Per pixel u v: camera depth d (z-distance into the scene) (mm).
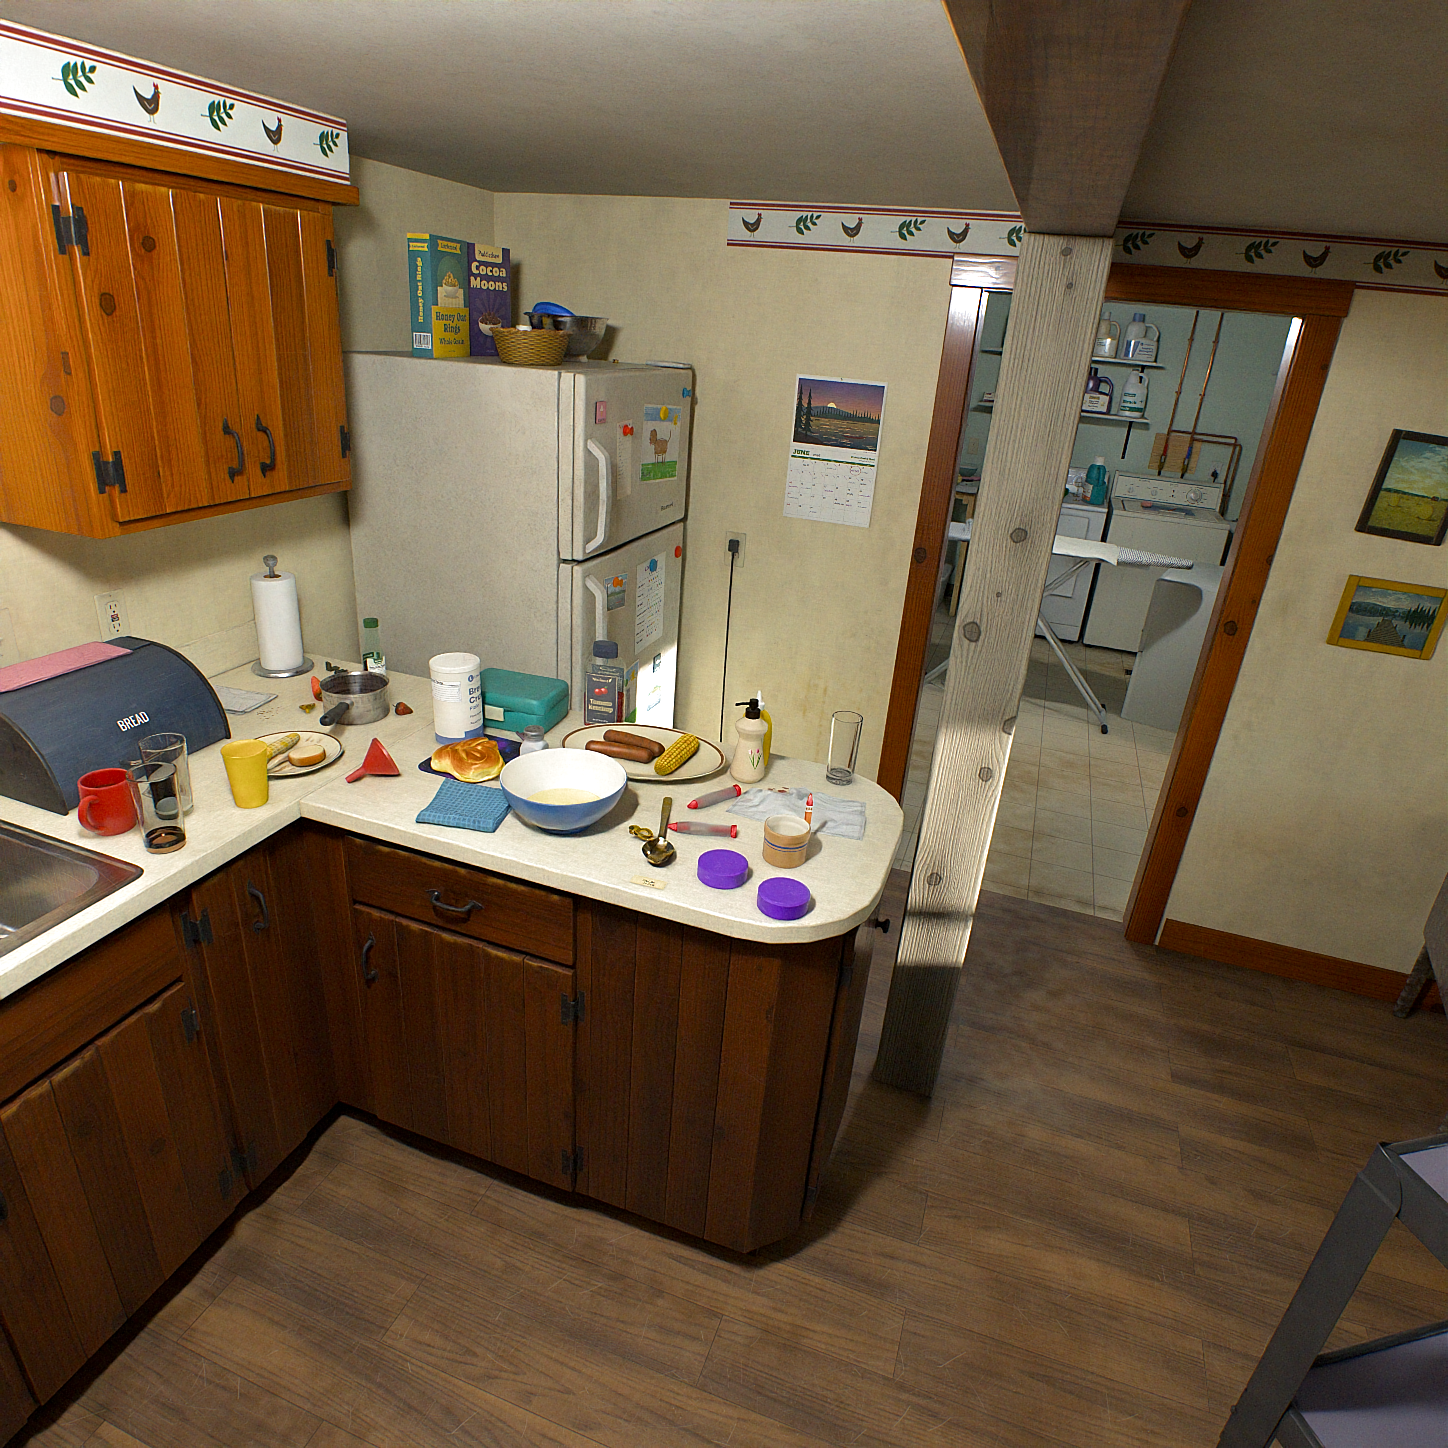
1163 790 2938
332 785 1774
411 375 2325
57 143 1328
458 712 1930
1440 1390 1076
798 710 3192
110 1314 1532
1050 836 3692
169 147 1497
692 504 3054
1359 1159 2256
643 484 2617
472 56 1333
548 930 1649
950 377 2636
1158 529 5687
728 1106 1683
